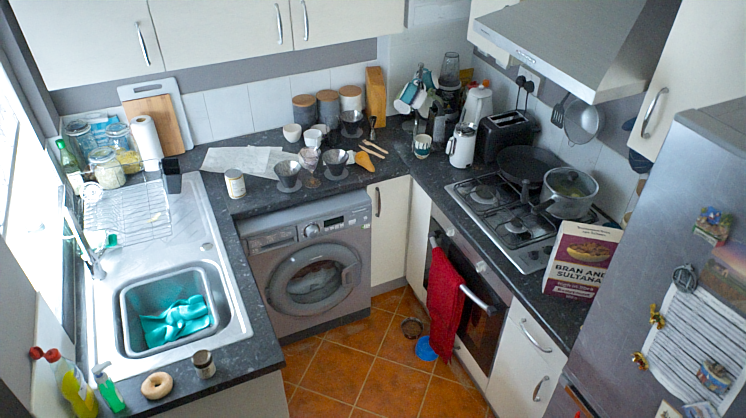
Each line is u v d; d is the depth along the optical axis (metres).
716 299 1.035
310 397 2.481
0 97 1.718
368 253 2.511
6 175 1.559
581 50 1.487
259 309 1.731
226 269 1.865
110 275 1.847
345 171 2.327
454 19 2.343
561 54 1.511
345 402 2.464
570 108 2.085
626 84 1.411
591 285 1.711
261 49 2.034
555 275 1.723
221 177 2.299
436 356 2.645
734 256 0.976
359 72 2.639
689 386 1.156
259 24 1.972
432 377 2.569
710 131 0.957
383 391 2.508
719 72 1.254
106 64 1.833
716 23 1.230
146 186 2.208
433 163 2.398
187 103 2.362
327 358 2.648
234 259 1.910
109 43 1.796
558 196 1.989
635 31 1.460
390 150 2.478
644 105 1.473
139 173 2.317
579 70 1.445
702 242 1.031
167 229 2.043
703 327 1.080
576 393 1.592
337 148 2.488
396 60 2.545
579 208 1.998
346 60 2.576
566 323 1.698
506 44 1.663
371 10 2.128
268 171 2.334
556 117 2.252
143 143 2.235
